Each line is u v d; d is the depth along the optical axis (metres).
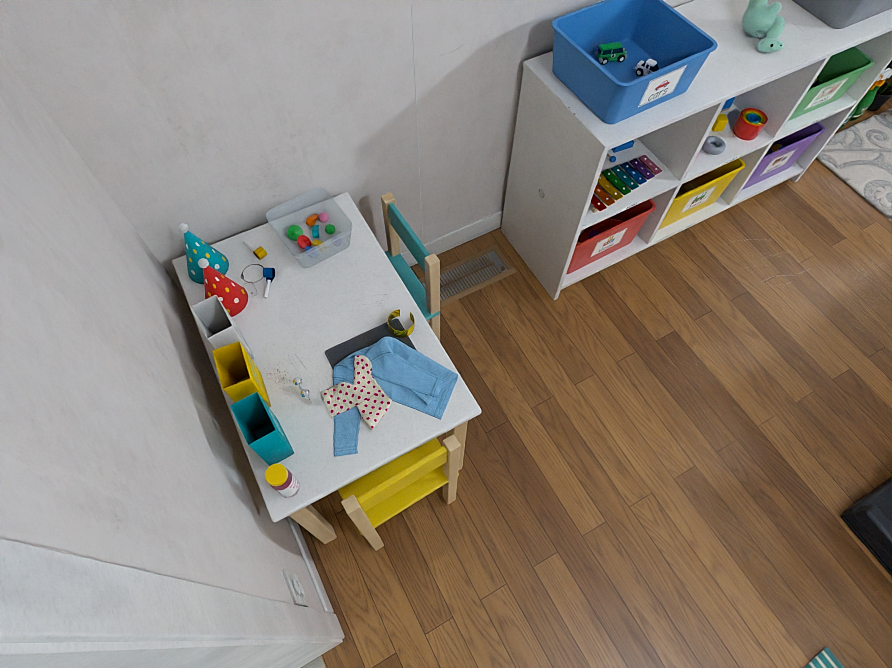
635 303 1.934
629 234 1.888
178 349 1.159
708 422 1.726
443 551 1.534
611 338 1.866
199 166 1.260
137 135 1.133
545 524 1.573
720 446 1.689
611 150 1.755
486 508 1.592
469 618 1.456
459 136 1.605
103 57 0.991
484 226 2.030
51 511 0.440
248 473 1.265
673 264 2.017
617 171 1.681
